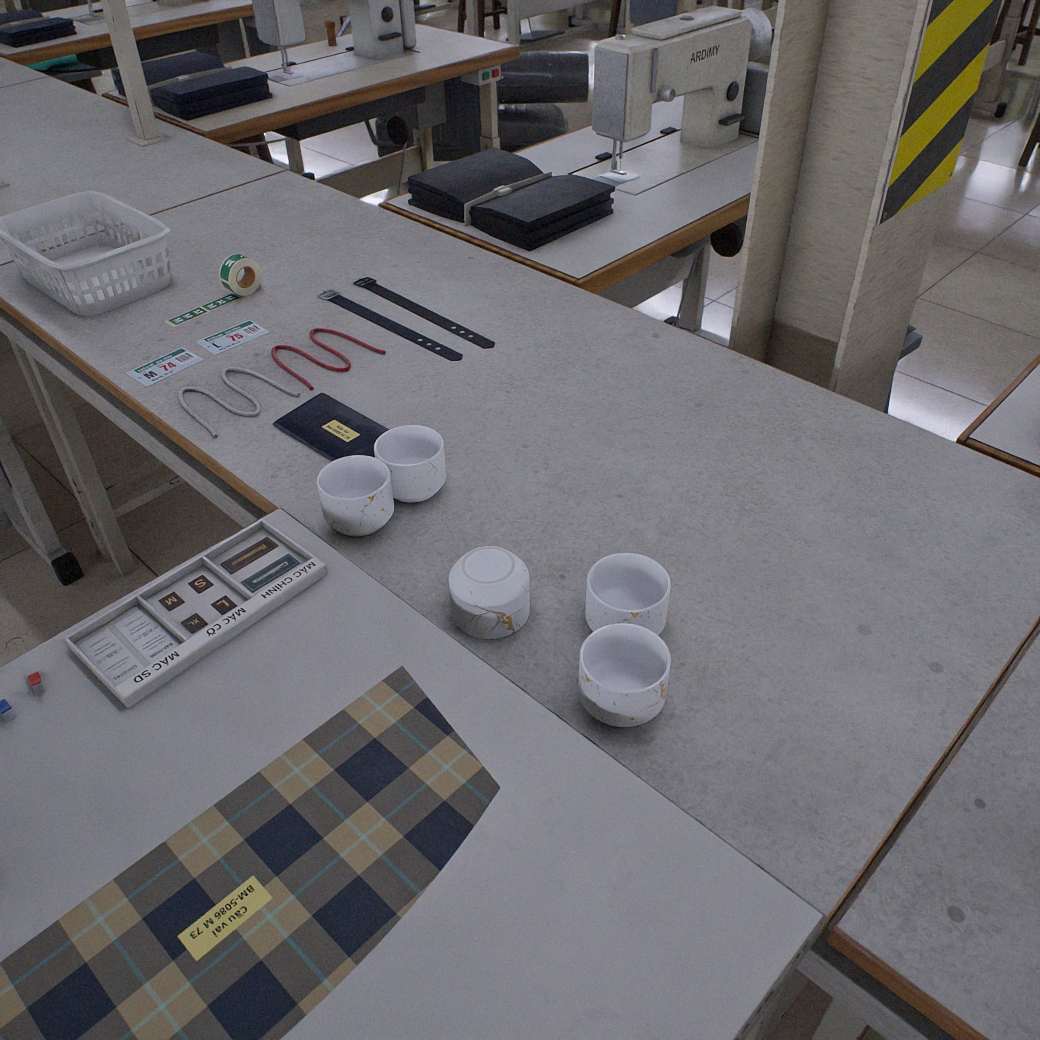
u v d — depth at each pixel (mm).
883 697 880
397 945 654
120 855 709
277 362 1363
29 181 1979
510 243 1682
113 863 704
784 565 1022
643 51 1740
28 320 1491
